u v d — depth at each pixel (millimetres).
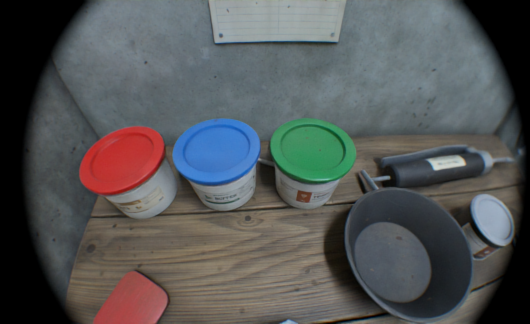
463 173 434
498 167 497
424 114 512
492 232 316
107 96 404
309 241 379
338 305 317
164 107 441
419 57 395
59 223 350
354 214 338
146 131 376
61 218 356
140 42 335
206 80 405
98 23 298
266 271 347
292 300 322
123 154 351
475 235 330
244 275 343
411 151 520
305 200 385
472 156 443
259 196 433
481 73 422
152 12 303
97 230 377
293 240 380
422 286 327
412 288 326
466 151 497
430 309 268
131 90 401
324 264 356
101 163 338
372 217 386
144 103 428
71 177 391
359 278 277
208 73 394
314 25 340
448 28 347
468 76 429
